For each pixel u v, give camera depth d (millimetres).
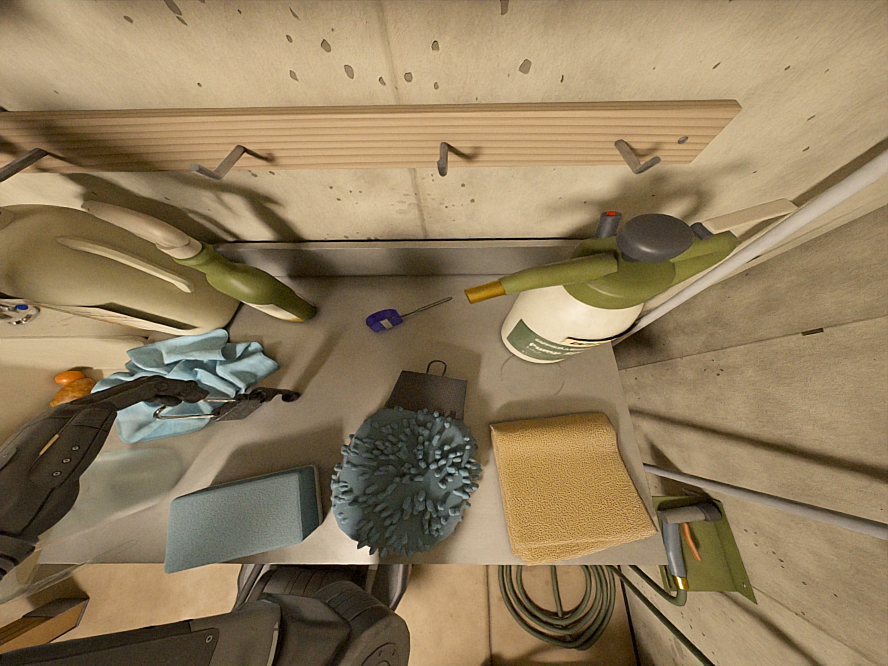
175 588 1009
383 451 349
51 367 756
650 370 847
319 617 228
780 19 194
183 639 171
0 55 212
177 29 198
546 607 974
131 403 217
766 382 528
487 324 484
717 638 636
